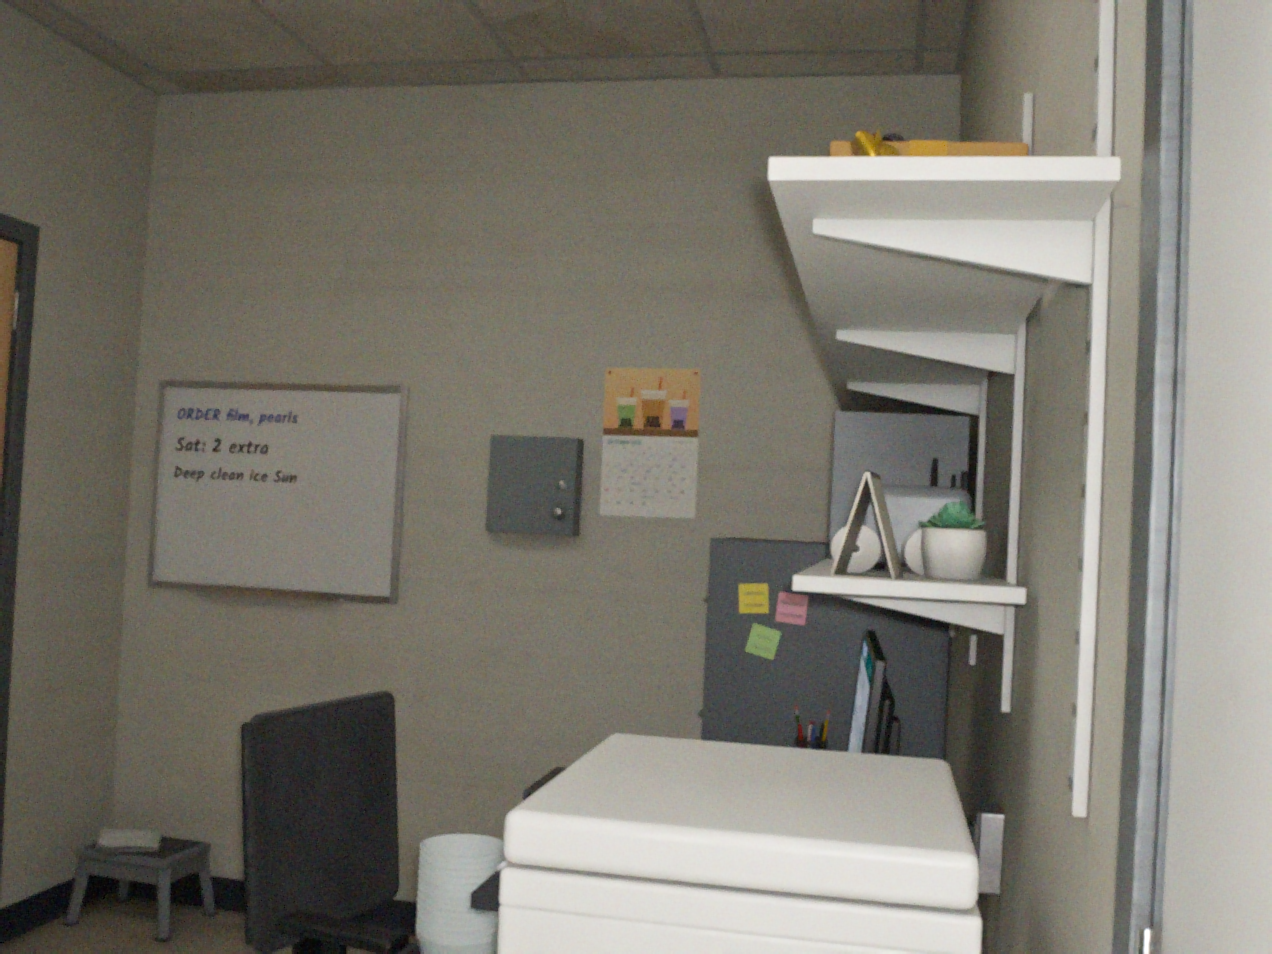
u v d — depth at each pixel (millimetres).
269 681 3944
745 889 1012
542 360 3807
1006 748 1680
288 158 4005
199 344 4041
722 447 3686
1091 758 1032
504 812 3774
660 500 3716
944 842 1003
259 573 3953
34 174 3529
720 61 3603
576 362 3785
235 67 3829
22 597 3564
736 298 3696
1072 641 1164
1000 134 2188
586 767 1240
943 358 1676
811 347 3646
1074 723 1040
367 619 3886
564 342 3795
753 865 997
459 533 3837
